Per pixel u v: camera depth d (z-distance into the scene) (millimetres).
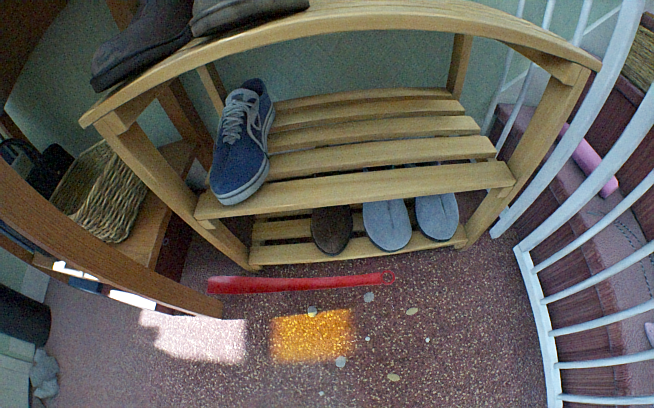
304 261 399
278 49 334
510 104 394
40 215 94
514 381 241
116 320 396
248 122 263
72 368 281
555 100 136
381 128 308
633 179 173
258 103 289
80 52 214
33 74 175
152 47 112
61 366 272
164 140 469
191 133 387
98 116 121
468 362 291
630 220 173
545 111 155
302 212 463
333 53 348
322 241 385
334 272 438
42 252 239
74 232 135
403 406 269
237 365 342
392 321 366
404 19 97
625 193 198
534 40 88
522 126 344
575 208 188
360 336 358
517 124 351
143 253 261
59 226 116
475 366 283
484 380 262
